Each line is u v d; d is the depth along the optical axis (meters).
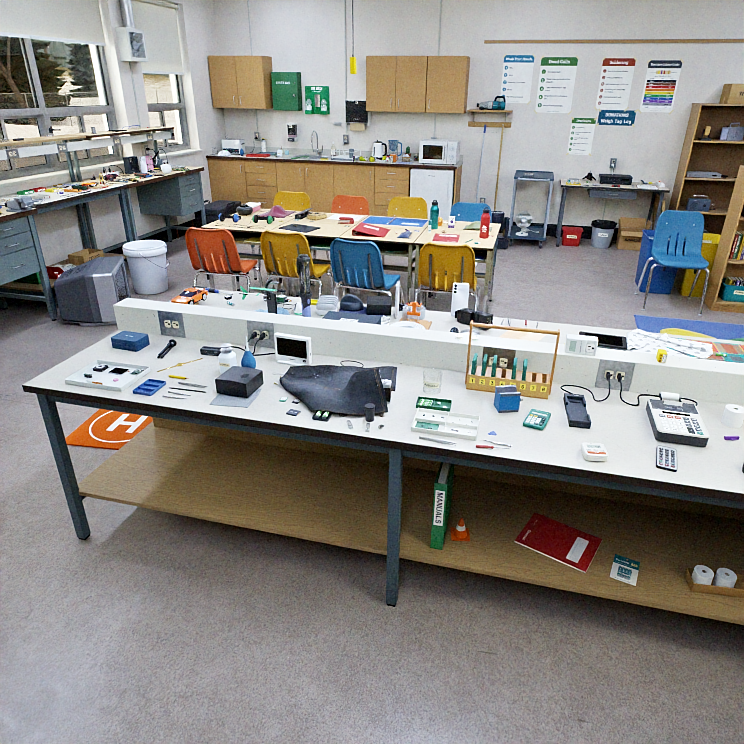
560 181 7.179
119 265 4.757
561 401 2.050
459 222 5.060
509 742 1.726
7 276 4.258
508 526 2.226
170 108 7.196
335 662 1.959
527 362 2.091
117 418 3.351
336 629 2.078
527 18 6.733
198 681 1.890
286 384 2.099
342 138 7.838
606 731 1.759
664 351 2.065
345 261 4.118
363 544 2.128
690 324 4.822
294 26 7.392
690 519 2.275
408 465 2.560
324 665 1.948
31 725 1.754
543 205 7.563
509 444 1.798
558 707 1.826
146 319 2.527
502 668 1.946
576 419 1.910
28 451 3.057
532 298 5.396
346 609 2.158
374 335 2.282
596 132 7.054
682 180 6.698
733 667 1.960
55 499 2.708
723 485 1.624
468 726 1.768
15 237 4.284
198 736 1.731
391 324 2.550
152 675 1.908
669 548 2.129
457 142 7.039
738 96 6.262
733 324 4.831
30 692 1.849
